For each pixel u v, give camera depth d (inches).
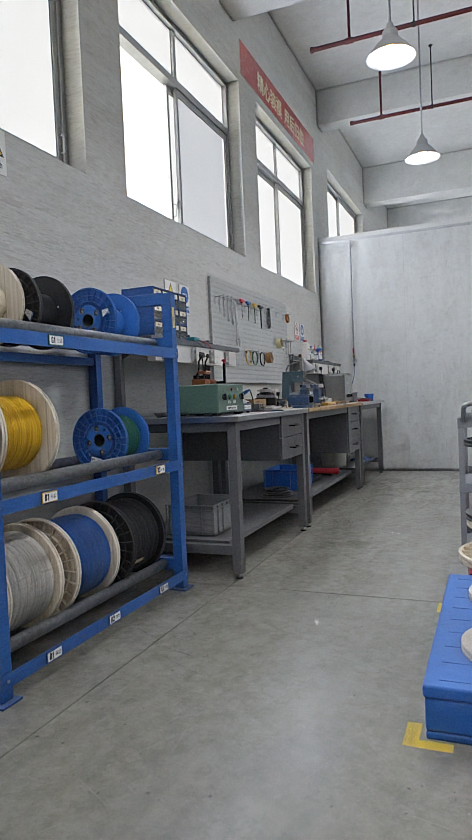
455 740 65.74
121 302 118.99
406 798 57.25
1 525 78.53
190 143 188.38
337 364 290.19
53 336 88.17
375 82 296.29
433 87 286.66
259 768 62.86
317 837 52.70
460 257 279.76
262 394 198.08
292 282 263.59
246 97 218.71
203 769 63.10
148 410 151.46
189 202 186.73
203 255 182.69
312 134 299.82
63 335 90.57
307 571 132.53
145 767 63.89
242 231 214.11
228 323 196.22
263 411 155.62
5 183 108.63
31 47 123.48
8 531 95.14
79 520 105.06
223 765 63.64
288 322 246.63
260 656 90.05
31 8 123.77
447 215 492.56
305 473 172.57
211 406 129.82
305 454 175.75
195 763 64.21
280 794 58.61
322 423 228.66
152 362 153.82
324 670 84.57
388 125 350.78
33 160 115.47
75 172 127.11
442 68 284.80
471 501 206.30
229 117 213.79
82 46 130.42
